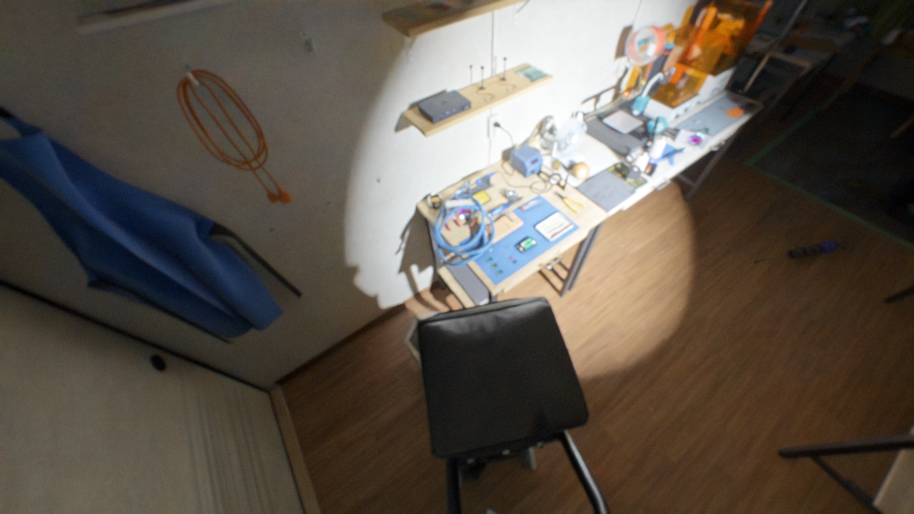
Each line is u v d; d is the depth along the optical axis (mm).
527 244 1209
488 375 534
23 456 594
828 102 2870
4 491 545
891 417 1476
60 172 608
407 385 1638
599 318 1815
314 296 1387
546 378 532
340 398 1613
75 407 726
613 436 1472
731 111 1697
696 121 1648
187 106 701
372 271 1515
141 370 956
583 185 1403
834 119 2847
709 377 1607
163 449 878
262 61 757
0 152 583
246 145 852
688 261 2019
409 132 1134
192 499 876
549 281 1970
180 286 973
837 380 1577
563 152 1454
